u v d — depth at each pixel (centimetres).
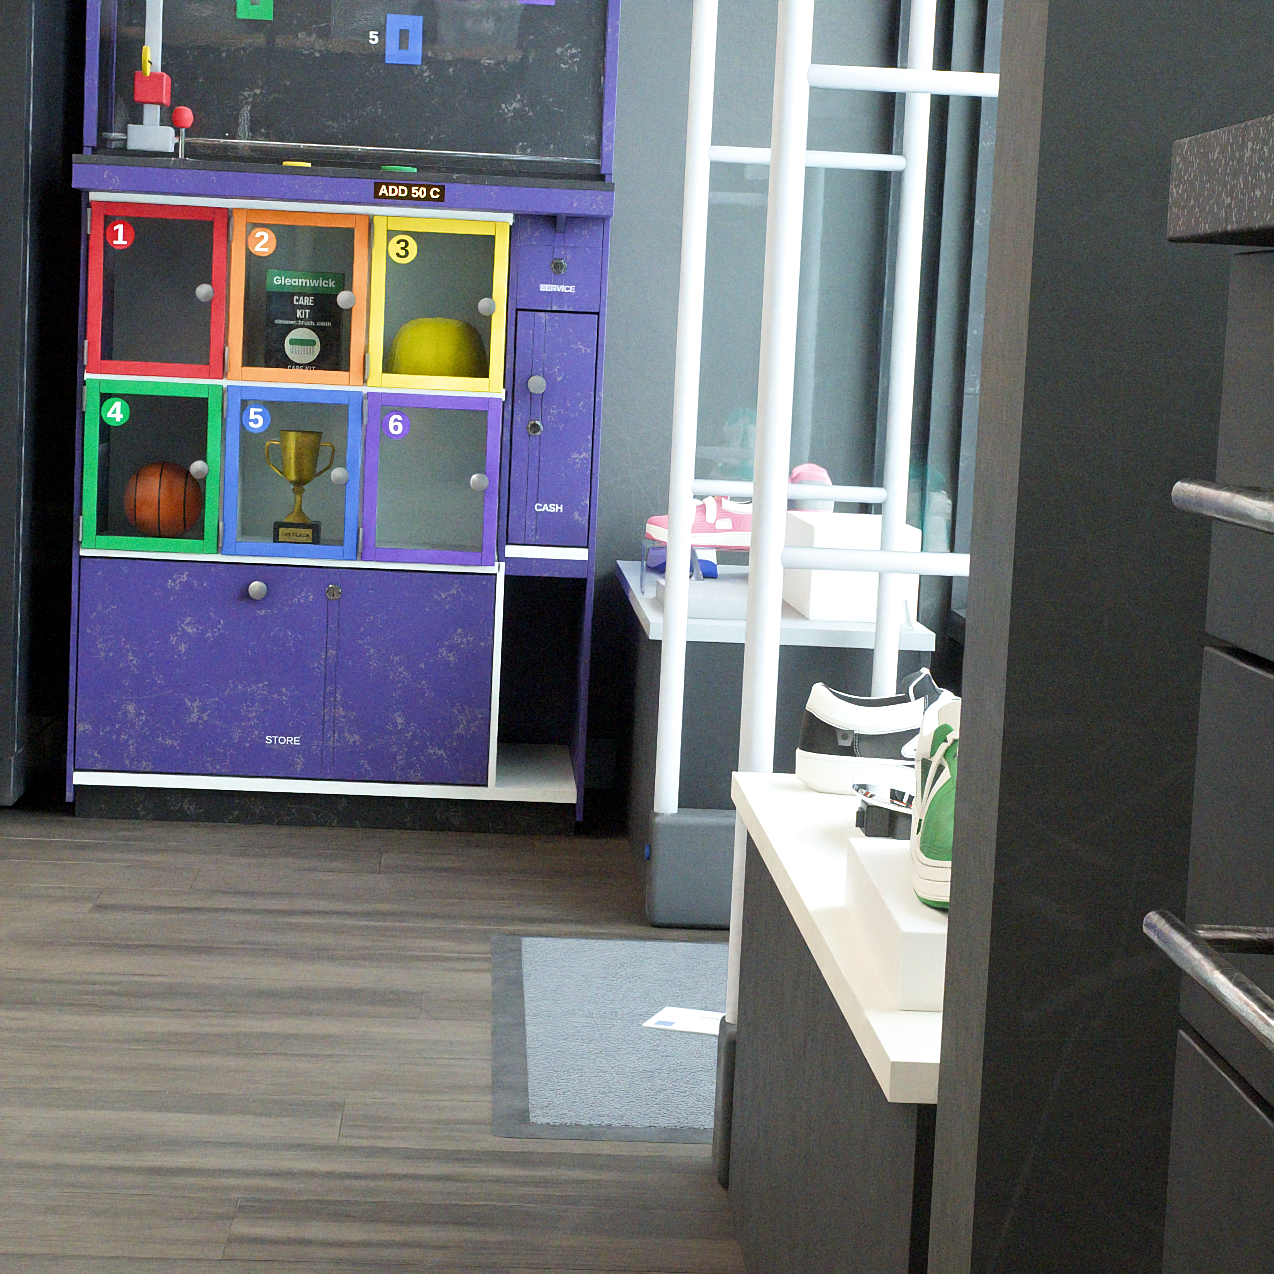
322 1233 263.3
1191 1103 109.7
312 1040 333.2
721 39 515.0
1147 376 133.9
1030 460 134.0
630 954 384.7
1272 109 132.9
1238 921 104.1
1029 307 133.3
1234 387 107.8
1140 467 134.3
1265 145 95.6
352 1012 347.6
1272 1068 99.1
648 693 437.3
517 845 465.0
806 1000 221.7
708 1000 360.2
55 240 482.6
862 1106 188.9
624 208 517.3
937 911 184.8
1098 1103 137.5
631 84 515.0
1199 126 132.8
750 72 515.9
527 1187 280.3
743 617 421.6
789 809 253.2
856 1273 188.5
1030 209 134.0
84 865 431.3
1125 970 136.9
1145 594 135.0
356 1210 270.5
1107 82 132.4
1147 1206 138.2
